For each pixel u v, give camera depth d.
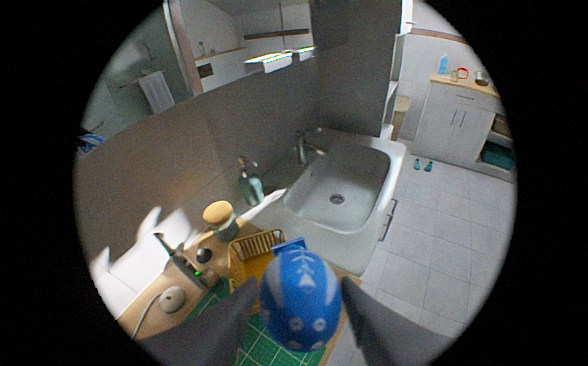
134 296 0.446
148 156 0.404
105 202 0.348
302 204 0.819
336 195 0.865
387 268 1.308
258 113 0.666
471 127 1.712
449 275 1.203
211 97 0.496
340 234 0.554
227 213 0.511
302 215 0.789
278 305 0.098
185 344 0.056
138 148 0.381
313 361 0.337
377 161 0.895
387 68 0.766
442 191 1.791
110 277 0.381
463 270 1.208
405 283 1.214
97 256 0.348
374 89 0.848
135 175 0.390
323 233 0.561
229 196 0.663
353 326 0.087
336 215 0.781
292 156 0.883
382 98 0.852
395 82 1.084
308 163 0.830
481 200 1.646
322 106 1.040
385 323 0.069
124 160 0.362
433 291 1.145
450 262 1.269
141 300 0.443
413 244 1.419
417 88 2.114
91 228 0.329
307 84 0.878
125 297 0.422
